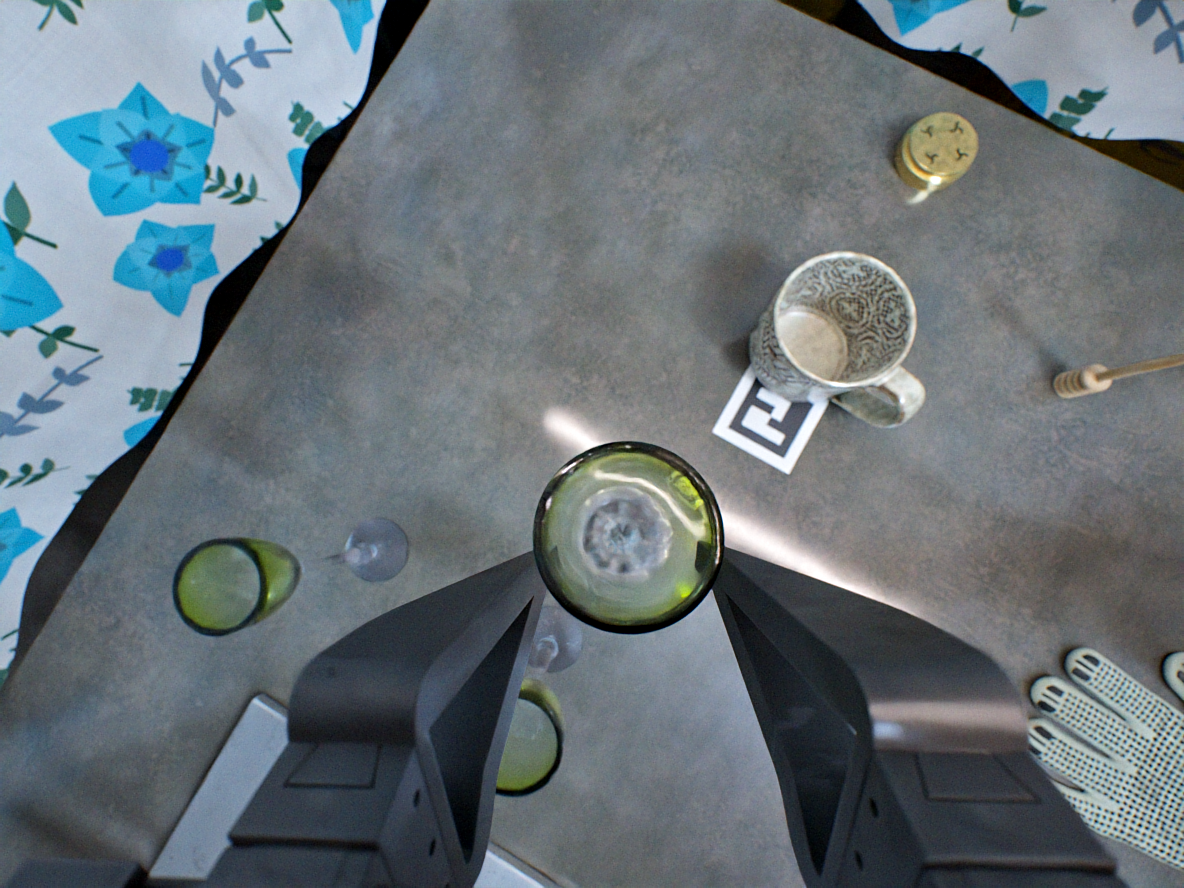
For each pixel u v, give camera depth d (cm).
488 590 10.4
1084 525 37.6
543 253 41.2
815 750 9.2
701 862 37.1
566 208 41.4
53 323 31.5
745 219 40.7
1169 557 37.2
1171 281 38.7
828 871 7.8
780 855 36.9
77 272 32.2
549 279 41.0
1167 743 35.2
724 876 36.9
